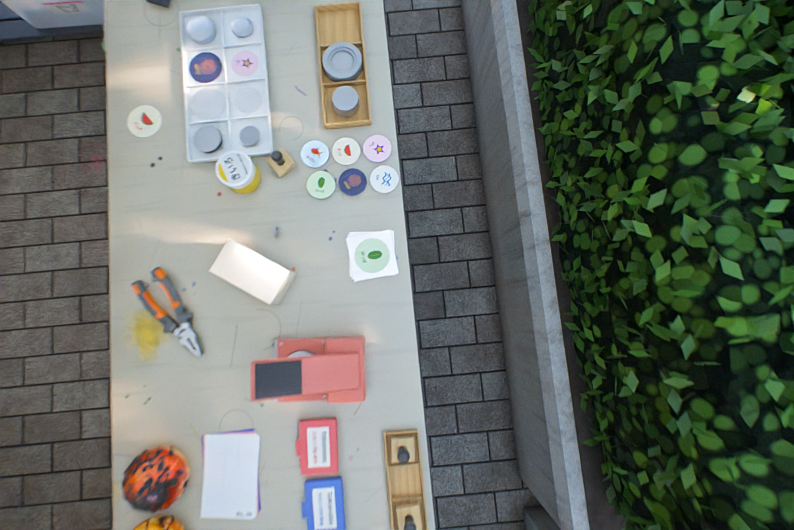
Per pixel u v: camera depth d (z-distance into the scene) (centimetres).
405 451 75.7
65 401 150.3
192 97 89.5
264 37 91.4
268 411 82.1
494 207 146.8
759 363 59.7
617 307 84.9
